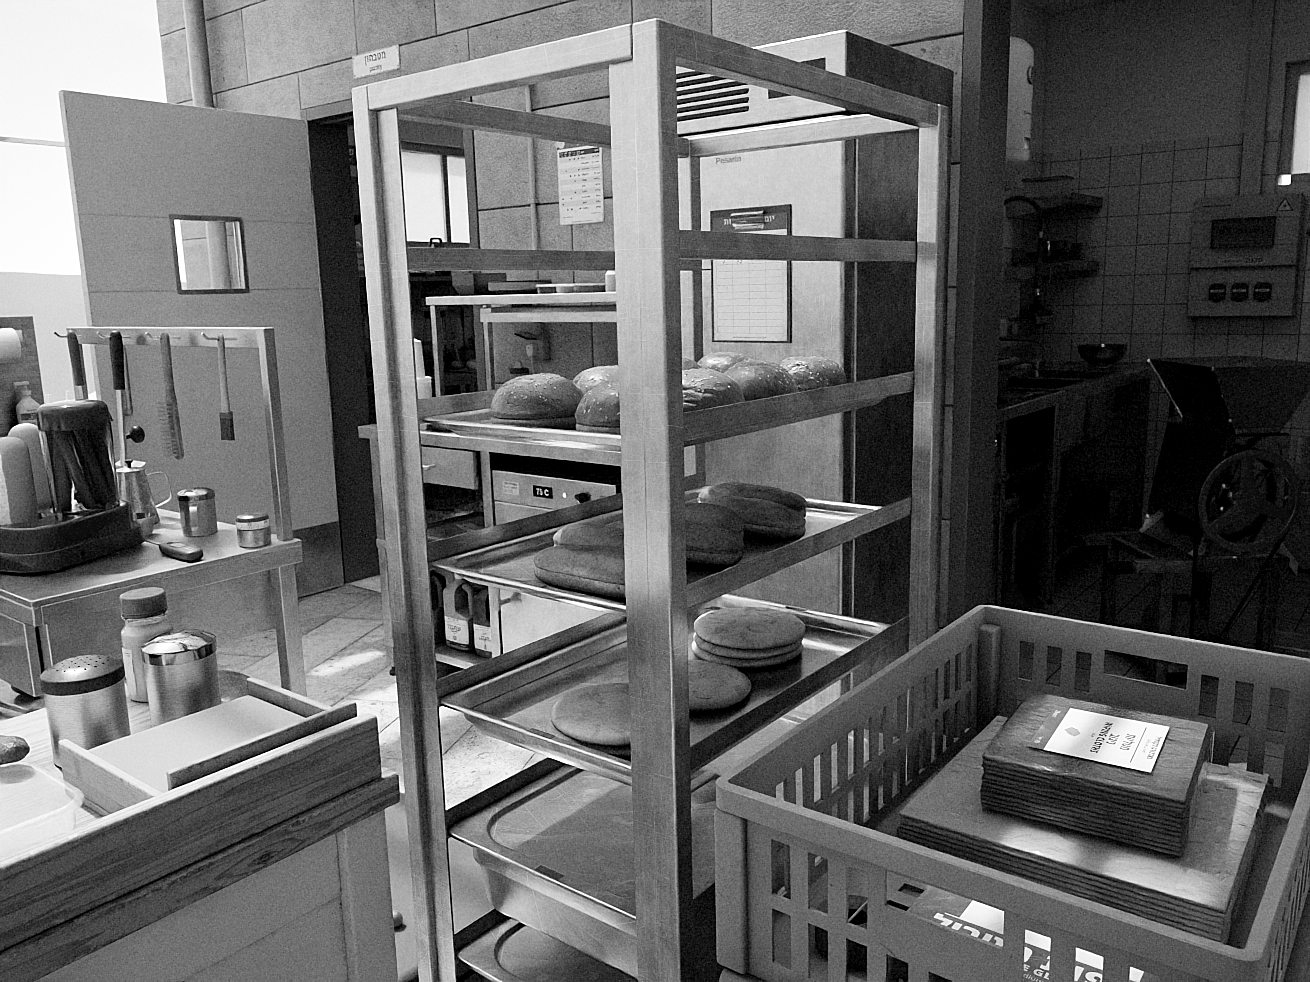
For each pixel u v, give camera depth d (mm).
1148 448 5414
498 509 3198
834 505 1395
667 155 830
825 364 1272
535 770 1316
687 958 965
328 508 4744
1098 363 5183
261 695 1044
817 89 1005
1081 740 1053
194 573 1893
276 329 4453
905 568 2760
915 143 2566
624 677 1325
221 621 1997
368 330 6050
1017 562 4980
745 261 2486
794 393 1074
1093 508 5200
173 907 789
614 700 1130
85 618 1796
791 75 966
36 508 1924
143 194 3960
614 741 1046
